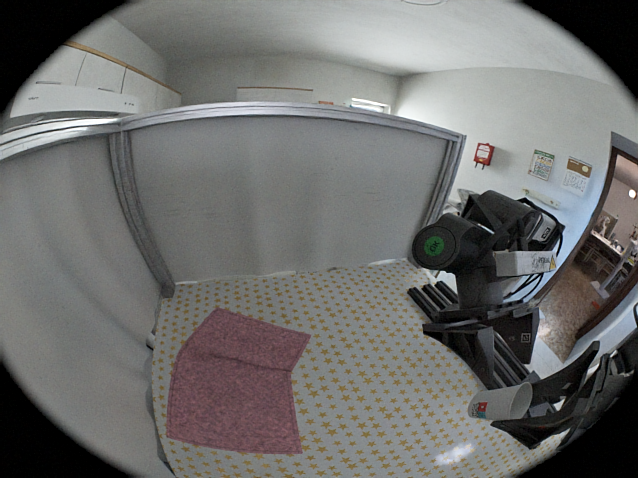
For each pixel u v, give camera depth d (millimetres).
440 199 706
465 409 290
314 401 356
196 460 118
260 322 571
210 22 574
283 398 355
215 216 587
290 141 509
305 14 655
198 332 498
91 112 330
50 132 90
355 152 571
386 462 170
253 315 596
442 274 1984
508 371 356
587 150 626
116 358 254
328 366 457
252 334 527
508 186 1480
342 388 395
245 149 481
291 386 390
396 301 694
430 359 470
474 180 1830
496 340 477
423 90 1977
